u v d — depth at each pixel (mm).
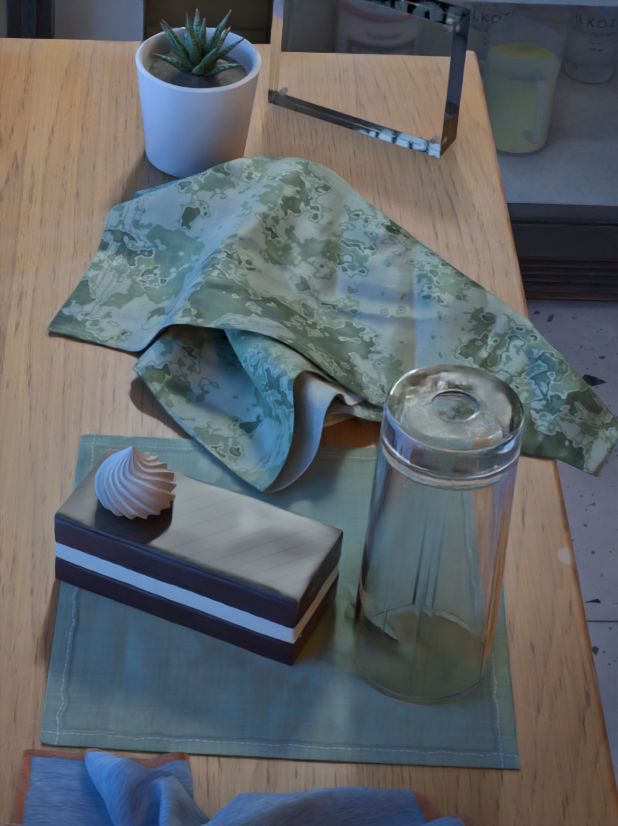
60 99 1347
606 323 2909
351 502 1063
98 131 1319
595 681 973
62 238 1232
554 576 1026
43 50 1392
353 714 954
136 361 1147
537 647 989
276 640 970
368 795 903
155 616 999
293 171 1223
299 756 934
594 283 2899
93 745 937
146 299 1185
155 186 1257
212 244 1188
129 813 886
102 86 1360
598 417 1116
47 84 1360
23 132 1317
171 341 1137
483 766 931
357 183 1282
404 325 1153
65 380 1133
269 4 3236
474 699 962
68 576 1011
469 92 1364
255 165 1229
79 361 1146
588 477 2665
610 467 2680
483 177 1290
